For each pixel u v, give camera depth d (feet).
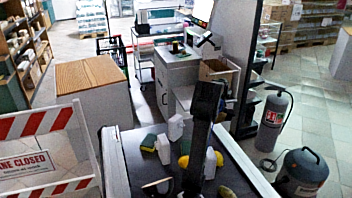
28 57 10.656
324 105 9.371
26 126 3.990
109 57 7.942
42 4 23.704
